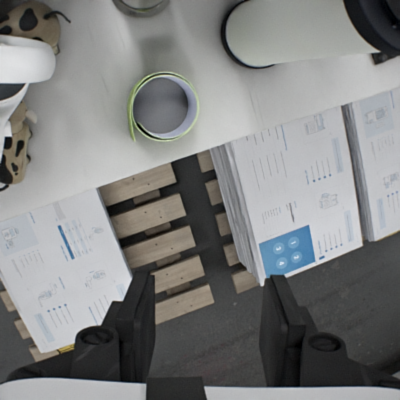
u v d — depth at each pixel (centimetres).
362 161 111.4
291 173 106.8
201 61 41.8
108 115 41.3
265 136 102.8
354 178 118.6
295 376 11.0
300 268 114.8
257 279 116.2
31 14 31.1
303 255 113.9
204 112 43.2
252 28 33.6
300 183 108.1
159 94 41.8
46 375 10.0
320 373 9.5
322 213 111.8
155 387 7.8
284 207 108.9
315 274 156.6
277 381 12.0
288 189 107.8
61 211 104.6
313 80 44.8
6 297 119.4
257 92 43.8
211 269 146.5
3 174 34.8
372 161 112.1
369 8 19.0
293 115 45.3
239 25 36.5
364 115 108.0
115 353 10.3
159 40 40.4
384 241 160.1
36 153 40.7
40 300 109.3
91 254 109.1
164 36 40.4
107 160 42.4
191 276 130.0
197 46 41.3
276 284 14.1
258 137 102.5
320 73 44.7
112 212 134.0
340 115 105.7
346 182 111.0
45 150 40.9
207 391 7.9
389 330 173.8
